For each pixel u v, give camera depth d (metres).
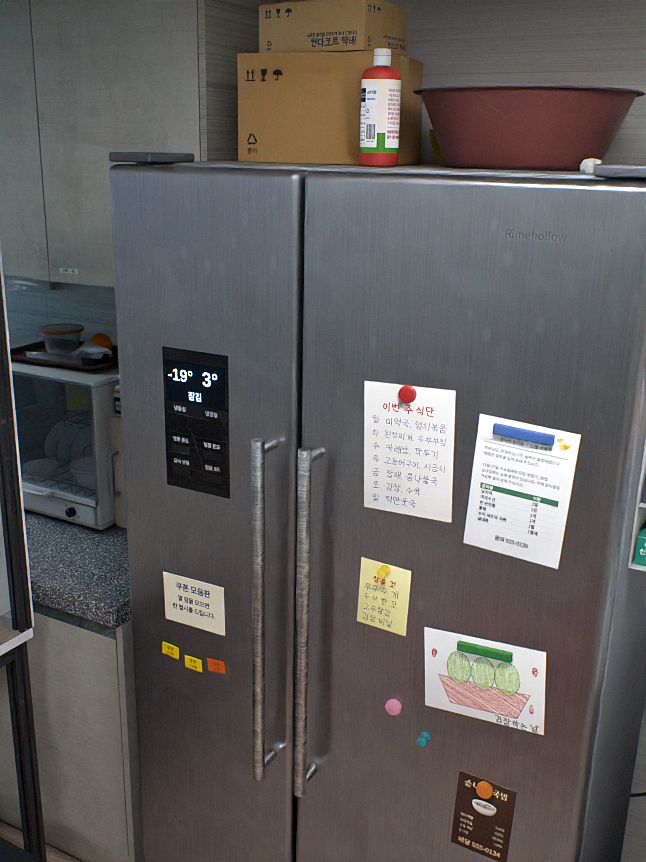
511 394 1.284
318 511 1.501
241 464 1.554
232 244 1.446
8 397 1.768
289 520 1.537
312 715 1.625
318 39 1.666
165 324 1.555
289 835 1.739
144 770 1.892
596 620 1.312
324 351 1.415
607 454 1.240
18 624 1.906
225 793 1.790
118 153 1.519
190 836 1.876
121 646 1.985
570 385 1.240
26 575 1.891
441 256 1.281
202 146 1.961
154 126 2.008
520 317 1.249
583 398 1.235
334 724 1.606
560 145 1.473
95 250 2.184
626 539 1.359
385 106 1.512
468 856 1.537
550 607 1.342
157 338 1.571
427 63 1.995
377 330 1.361
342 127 1.667
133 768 2.095
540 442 1.271
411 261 1.305
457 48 1.955
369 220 1.320
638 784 2.205
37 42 2.105
